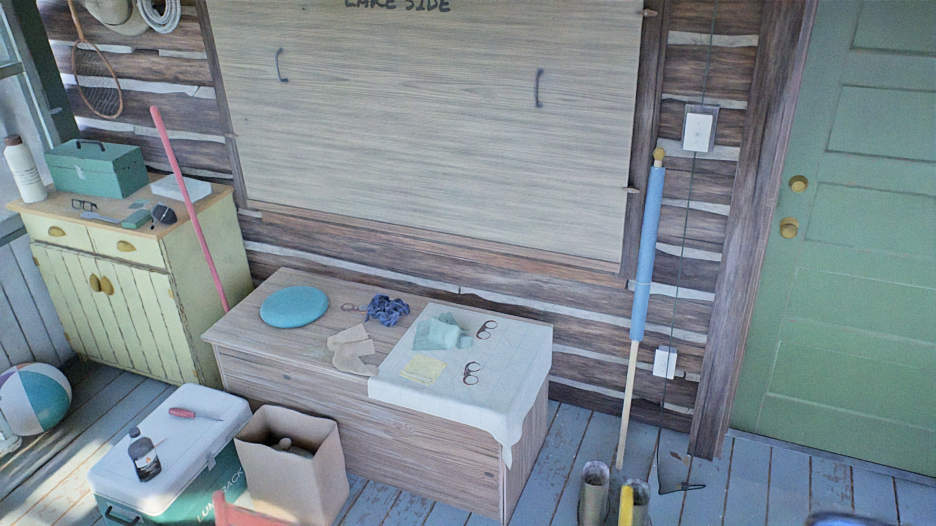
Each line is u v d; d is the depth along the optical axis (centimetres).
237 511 151.3
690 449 272.3
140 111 301.7
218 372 311.0
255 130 275.4
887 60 199.8
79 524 255.9
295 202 286.1
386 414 243.2
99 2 259.6
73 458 283.6
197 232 278.2
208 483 244.3
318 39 243.9
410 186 259.9
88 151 290.8
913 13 193.0
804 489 258.2
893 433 257.3
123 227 268.3
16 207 287.3
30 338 317.1
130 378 324.9
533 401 245.3
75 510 261.4
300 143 269.9
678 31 206.2
